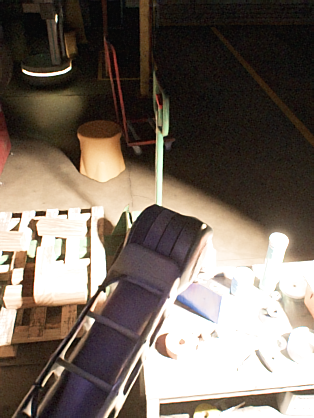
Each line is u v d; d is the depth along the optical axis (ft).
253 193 10.857
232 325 4.421
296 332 4.180
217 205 10.395
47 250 7.462
